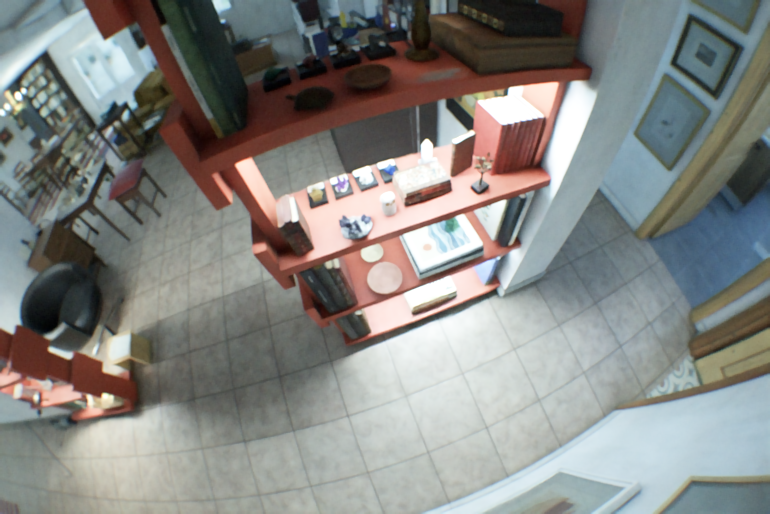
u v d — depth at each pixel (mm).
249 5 4499
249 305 1885
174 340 1770
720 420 466
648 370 1380
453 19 585
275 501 1217
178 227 2352
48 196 3416
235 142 504
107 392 1263
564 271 1819
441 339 1677
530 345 1596
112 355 1466
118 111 2603
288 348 1713
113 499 1073
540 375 1496
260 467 1326
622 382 1381
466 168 1013
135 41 3392
